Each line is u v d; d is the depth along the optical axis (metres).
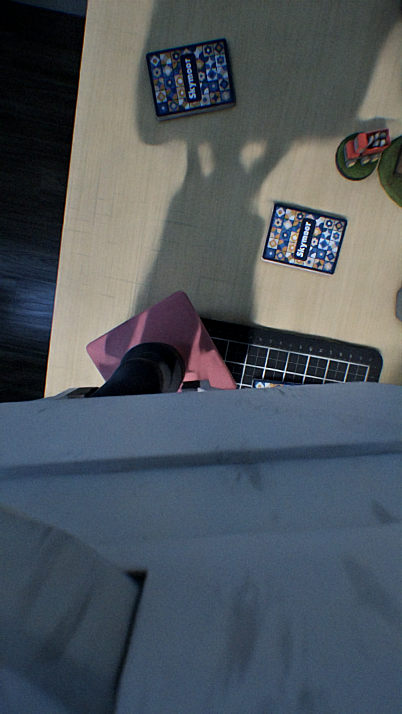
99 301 0.270
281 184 0.257
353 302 0.272
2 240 1.115
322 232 0.259
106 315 0.272
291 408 0.056
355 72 0.245
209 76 0.242
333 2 0.238
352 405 0.056
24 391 1.196
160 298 0.270
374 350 0.274
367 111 0.249
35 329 1.162
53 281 1.137
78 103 0.248
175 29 0.240
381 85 0.247
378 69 0.245
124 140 0.252
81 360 0.278
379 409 0.053
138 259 0.265
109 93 0.247
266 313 0.273
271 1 0.238
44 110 1.054
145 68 0.244
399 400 0.057
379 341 0.277
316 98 0.248
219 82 0.242
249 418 0.052
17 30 1.012
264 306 0.272
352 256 0.266
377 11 0.239
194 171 0.255
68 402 0.068
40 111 1.054
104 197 0.258
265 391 0.069
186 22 0.240
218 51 0.239
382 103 0.249
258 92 0.247
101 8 0.238
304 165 0.255
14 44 1.025
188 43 0.242
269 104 0.248
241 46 0.242
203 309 0.272
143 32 0.241
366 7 0.239
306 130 0.251
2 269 1.130
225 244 0.264
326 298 0.271
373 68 0.245
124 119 0.249
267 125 0.251
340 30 0.241
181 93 0.243
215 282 0.268
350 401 0.058
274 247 0.260
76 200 0.258
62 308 0.271
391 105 0.249
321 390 0.067
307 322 0.274
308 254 0.261
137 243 0.263
